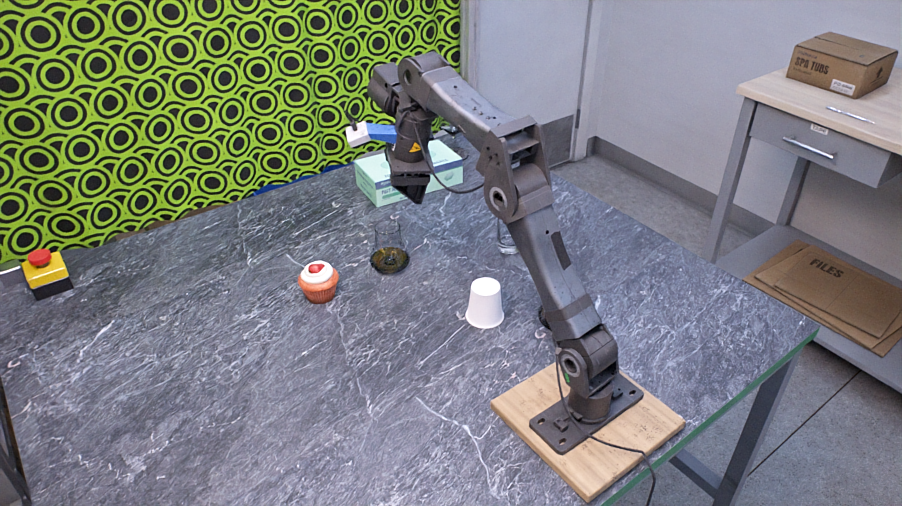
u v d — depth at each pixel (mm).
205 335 1170
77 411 1021
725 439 1923
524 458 966
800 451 1889
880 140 1670
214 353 1133
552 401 1035
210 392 1060
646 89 3003
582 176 3221
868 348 2010
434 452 972
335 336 1174
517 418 1006
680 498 1760
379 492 915
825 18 2257
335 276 1239
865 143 1723
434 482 930
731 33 2565
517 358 1136
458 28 1729
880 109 1815
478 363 1125
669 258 1385
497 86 2782
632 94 3080
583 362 924
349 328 1192
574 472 927
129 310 1221
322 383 1081
